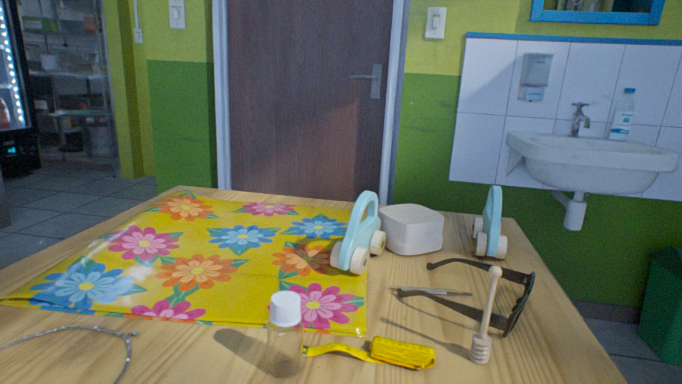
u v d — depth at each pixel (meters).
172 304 0.505
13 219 2.680
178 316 0.481
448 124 1.768
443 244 0.742
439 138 1.791
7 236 2.426
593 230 1.797
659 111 1.619
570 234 1.818
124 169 3.719
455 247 0.732
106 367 0.400
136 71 3.594
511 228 0.841
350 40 1.815
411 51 1.710
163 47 1.871
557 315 0.534
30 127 3.578
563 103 1.666
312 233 0.750
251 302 0.519
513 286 0.603
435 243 0.701
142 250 0.639
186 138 1.979
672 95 1.597
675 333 1.579
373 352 0.431
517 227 0.848
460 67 1.697
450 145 1.792
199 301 0.514
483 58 1.666
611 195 1.744
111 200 3.145
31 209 2.871
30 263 0.591
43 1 5.057
